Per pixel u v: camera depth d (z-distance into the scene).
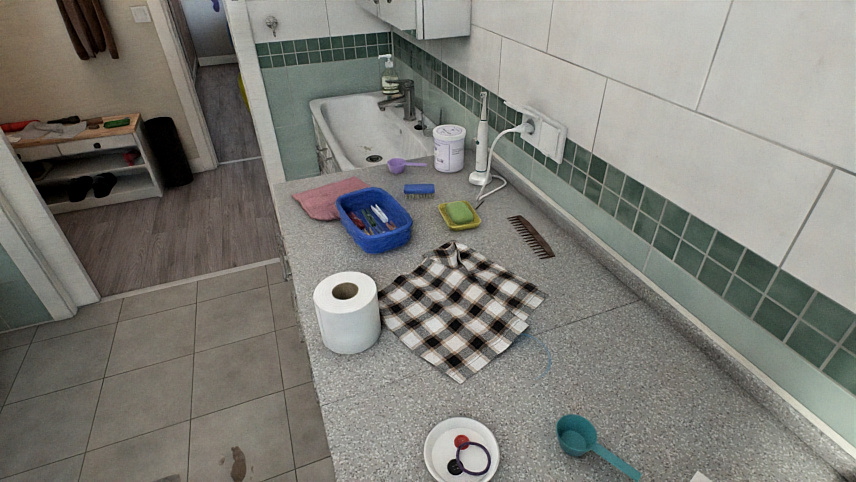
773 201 0.597
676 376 0.705
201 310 2.116
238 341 1.957
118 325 2.043
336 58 1.923
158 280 2.298
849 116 0.499
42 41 2.594
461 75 1.402
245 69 1.805
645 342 0.763
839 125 0.510
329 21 1.837
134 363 1.865
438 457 0.598
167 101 2.990
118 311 2.117
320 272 0.924
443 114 1.613
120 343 1.955
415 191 1.150
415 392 0.687
